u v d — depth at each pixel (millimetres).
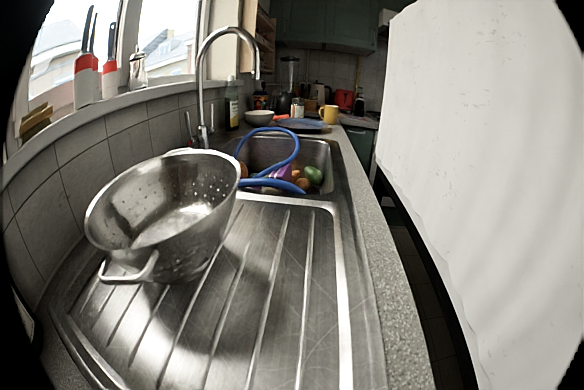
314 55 1631
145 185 247
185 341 142
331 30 1253
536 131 100
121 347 102
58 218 128
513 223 149
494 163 195
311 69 1699
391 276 234
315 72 1711
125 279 85
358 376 129
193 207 291
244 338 161
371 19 1165
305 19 1227
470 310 196
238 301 196
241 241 278
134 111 329
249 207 352
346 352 153
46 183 94
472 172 244
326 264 255
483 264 199
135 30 328
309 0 1139
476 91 211
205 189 292
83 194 202
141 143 379
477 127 223
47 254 86
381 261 257
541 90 74
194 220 273
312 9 1179
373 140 1442
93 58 154
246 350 151
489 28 131
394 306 195
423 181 419
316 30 1263
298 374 134
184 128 571
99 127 226
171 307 169
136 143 360
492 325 144
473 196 245
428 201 405
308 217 341
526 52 77
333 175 483
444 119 330
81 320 89
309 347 161
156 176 263
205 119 701
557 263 57
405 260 1468
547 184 86
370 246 282
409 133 497
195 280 209
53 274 92
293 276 235
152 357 112
